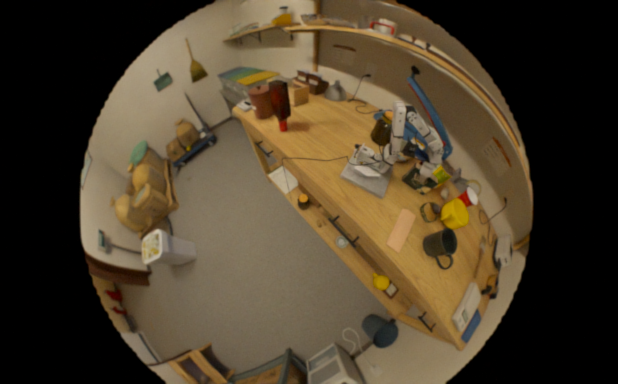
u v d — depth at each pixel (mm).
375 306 965
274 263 1129
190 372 400
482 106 183
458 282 296
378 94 613
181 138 1343
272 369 657
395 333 668
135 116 737
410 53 295
